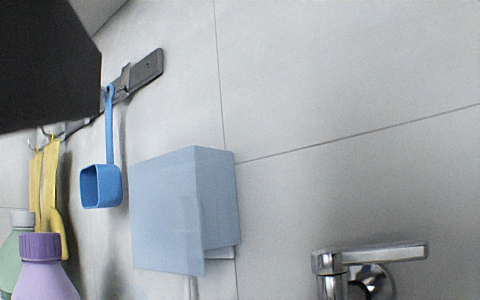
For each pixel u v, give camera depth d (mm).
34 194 571
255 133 261
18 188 684
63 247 431
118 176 334
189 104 321
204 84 310
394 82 190
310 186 223
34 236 236
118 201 329
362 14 208
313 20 236
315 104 228
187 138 317
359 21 210
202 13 329
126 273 368
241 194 263
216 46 306
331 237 206
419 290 160
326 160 217
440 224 160
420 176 172
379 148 193
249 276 247
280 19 258
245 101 273
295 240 224
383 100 194
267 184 247
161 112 353
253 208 253
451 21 164
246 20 284
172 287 307
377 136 194
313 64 232
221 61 299
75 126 510
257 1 278
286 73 248
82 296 460
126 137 399
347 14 216
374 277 175
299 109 236
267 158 250
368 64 203
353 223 198
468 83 156
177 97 336
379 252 136
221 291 264
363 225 193
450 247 153
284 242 230
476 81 152
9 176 670
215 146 289
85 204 343
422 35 178
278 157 244
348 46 214
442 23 168
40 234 240
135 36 425
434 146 168
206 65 312
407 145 180
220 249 261
